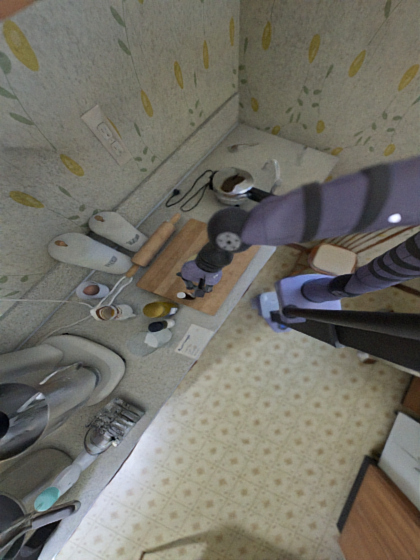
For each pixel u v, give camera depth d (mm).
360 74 460
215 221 158
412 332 181
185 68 414
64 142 315
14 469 368
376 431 1243
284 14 419
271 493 1140
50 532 363
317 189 122
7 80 232
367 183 110
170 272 520
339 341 447
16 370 350
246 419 1235
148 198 541
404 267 241
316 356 1351
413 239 215
